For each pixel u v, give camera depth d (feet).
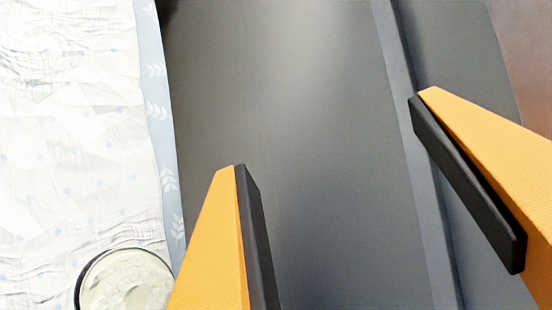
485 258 1.006
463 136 0.186
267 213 1.757
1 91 1.164
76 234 1.195
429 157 1.108
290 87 1.644
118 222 1.279
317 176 1.514
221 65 2.085
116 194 1.298
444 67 1.109
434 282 1.078
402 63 1.174
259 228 0.211
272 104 1.738
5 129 1.143
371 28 1.317
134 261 1.178
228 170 0.236
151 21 1.538
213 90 2.147
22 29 1.244
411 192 1.193
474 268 1.028
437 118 0.208
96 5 1.412
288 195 1.646
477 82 1.032
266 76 1.774
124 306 1.126
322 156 1.494
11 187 1.119
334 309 1.432
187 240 2.380
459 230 1.067
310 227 1.540
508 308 0.949
